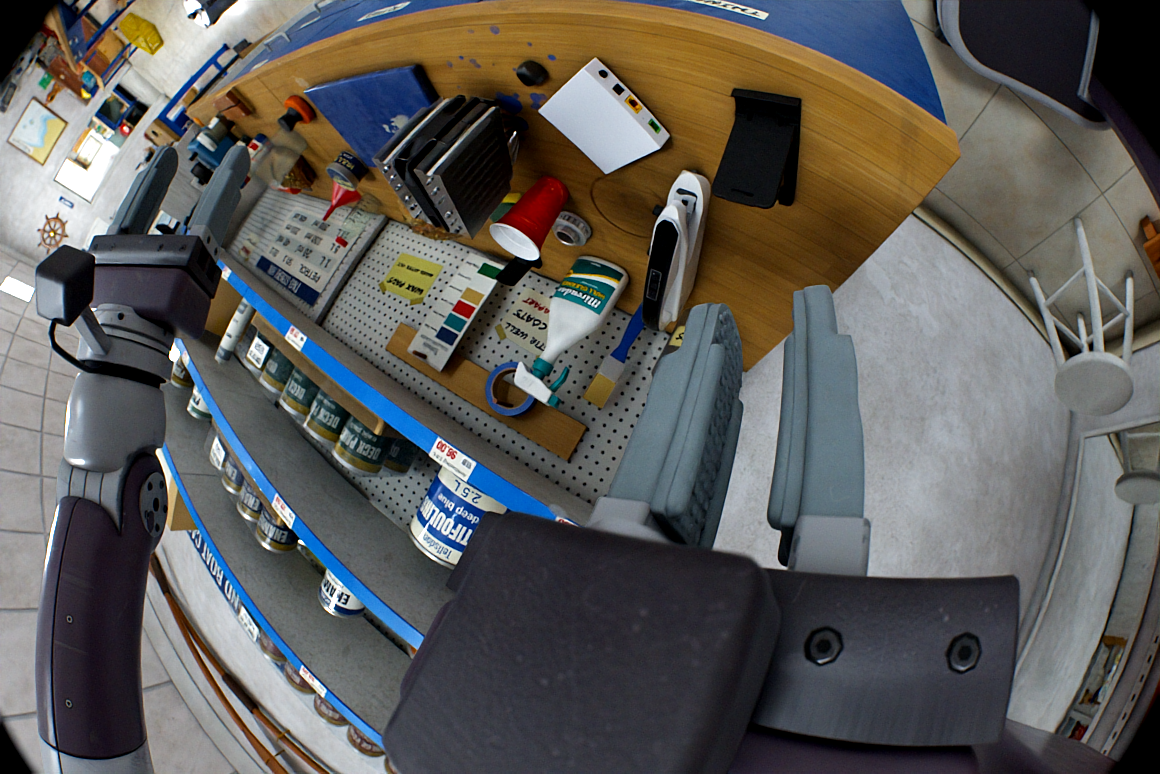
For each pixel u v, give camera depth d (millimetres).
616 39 203
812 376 65
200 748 526
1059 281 409
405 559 626
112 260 82
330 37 288
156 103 1703
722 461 91
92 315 62
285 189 952
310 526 514
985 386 600
